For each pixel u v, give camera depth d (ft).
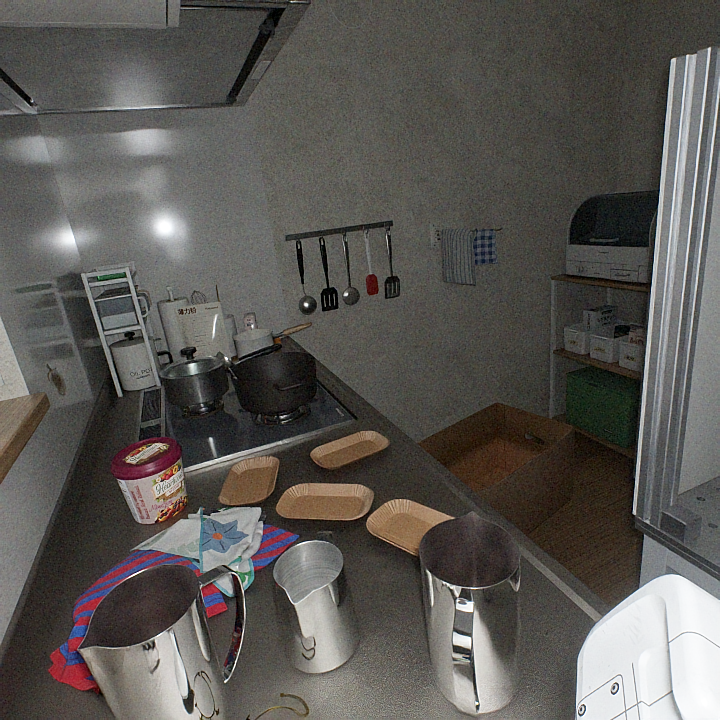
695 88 1.804
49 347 3.175
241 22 2.806
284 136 5.516
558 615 1.737
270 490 2.695
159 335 5.510
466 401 7.597
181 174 5.198
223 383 3.845
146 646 1.230
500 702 1.427
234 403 4.037
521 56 6.418
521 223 7.121
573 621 1.706
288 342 5.869
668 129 1.930
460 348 7.281
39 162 4.221
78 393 3.629
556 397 8.366
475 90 6.287
